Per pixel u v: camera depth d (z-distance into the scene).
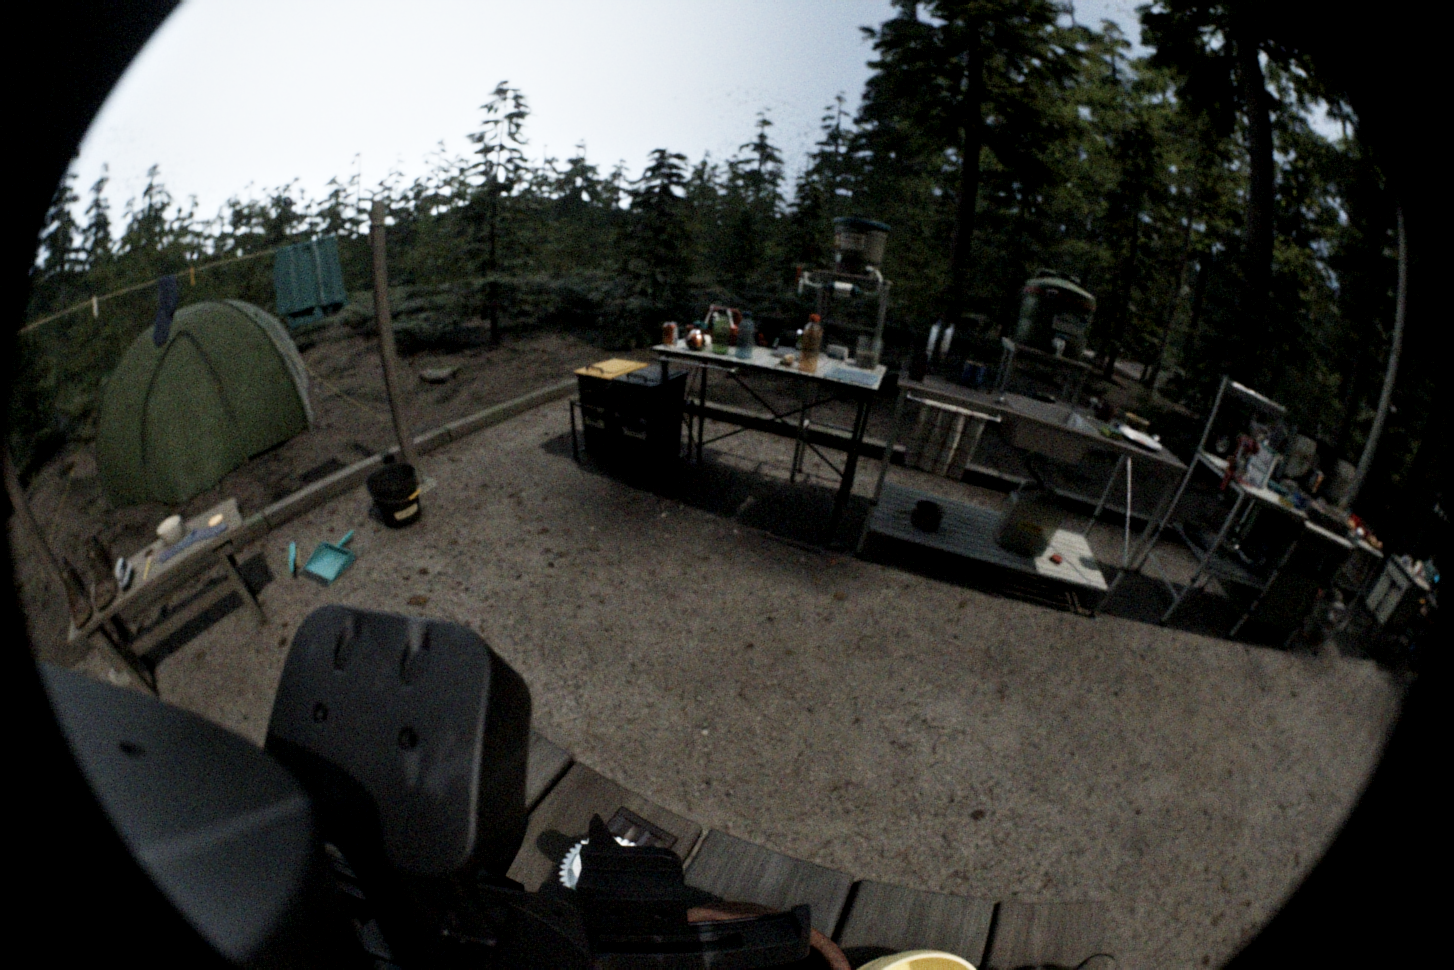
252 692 0.699
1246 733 0.609
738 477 2.442
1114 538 2.033
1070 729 0.952
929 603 1.577
